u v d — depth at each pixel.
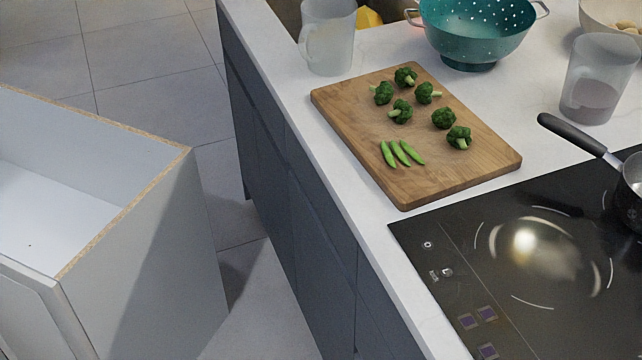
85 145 1.636
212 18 3.351
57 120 1.608
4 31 3.283
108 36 3.223
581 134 0.954
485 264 0.879
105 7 3.471
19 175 1.878
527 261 0.882
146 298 1.442
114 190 1.722
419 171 1.004
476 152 1.038
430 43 1.245
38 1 3.541
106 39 3.200
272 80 1.252
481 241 0.912
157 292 1.479
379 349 1.084
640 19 1.358
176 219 1.458
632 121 1.129
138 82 2.892
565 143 1.085
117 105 2.755
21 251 1.199
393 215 0.961
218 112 2.702
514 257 0.888
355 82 1.202
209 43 3.151
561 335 0.790
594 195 0.981
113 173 1.662
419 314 0.823
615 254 0.889
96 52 3.103
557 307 0.822
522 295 0.838
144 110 2.723
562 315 0.813
